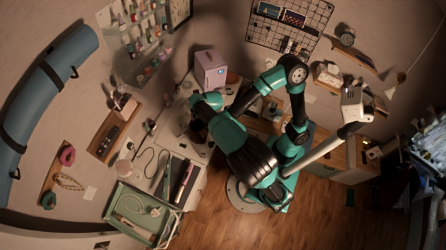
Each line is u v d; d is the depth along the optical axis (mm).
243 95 687
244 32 1149
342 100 418
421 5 304
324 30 893
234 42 1255
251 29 1109
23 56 190
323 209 1661
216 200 1655
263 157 394
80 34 319
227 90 1409
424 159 1214
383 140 1418
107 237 609
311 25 907
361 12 657
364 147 1402
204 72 1156
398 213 1556
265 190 539
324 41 959
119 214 799
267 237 1486
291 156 1018
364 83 956
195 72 1399
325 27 872
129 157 1008
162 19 687
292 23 923
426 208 1152
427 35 412
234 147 433
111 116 697
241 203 1619
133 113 718
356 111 389
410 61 659
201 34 1281
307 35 981
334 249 1386
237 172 392
